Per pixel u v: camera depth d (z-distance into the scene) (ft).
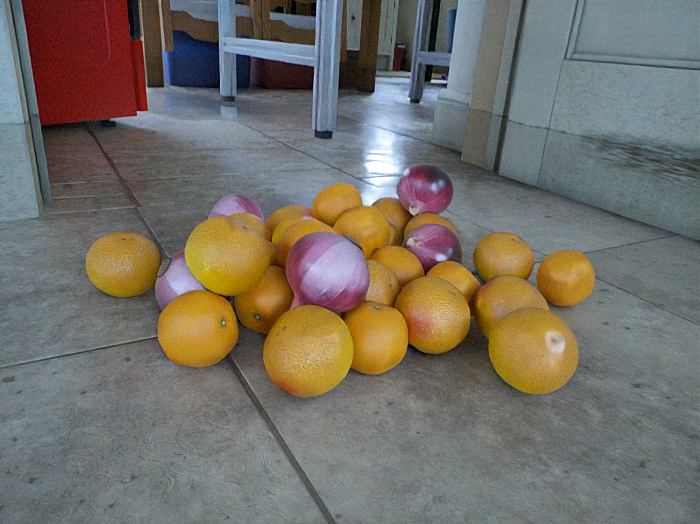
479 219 2.725
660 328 1.742
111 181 2.884
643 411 1.319
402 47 17.059
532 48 3.246
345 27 7.982
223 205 1.955
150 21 7.148
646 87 2.683
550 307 1.828
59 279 1.753
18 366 1.303
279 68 8.503
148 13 7.102
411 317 1.399
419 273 1.713
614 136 2.866
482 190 3.299
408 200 2.100
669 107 2.600
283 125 5.154
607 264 2.257
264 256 1.365
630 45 2.766
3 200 2.180
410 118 6.340
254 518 0.944
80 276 1.785
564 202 3.172
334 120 4.584
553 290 1.766
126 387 1.258
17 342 1.398
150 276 1.625
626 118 2.795
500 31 3.633
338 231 1.747
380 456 1.109
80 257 1.928
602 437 1.217
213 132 4.504
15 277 1.744
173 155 3.579
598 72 2.895
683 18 2.529
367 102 7.687
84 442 1.085
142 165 3.262
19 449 1.055
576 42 3.031
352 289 1.289
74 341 1.422
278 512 0.960
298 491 1.008
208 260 1.287
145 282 1.617
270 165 3.516
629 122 2.784
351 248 1.319
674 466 1.146
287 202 2.755
